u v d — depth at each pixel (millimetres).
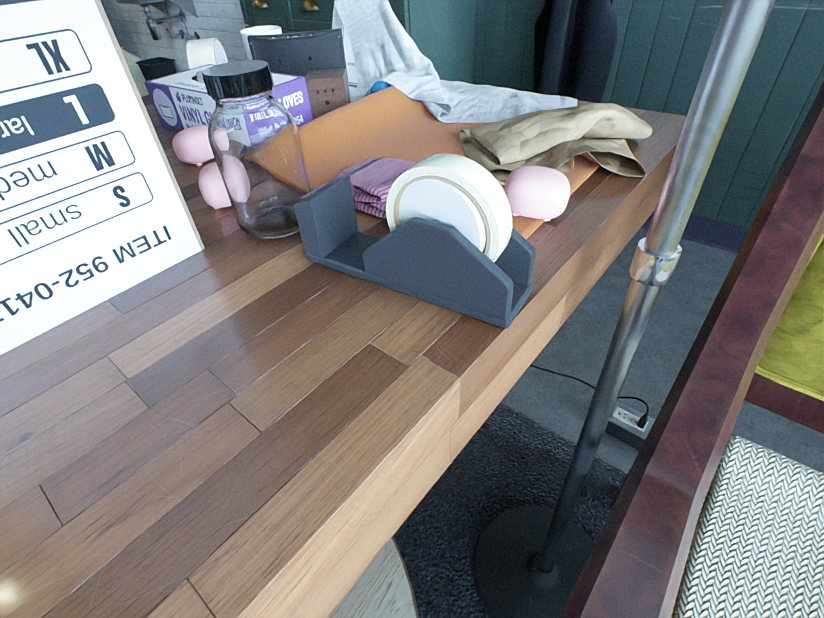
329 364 313
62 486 254
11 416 296
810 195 416
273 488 245
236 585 209
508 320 322
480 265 304
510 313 326
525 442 1085
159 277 409
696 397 394
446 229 304
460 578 869
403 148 604
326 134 614
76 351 340
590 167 519
